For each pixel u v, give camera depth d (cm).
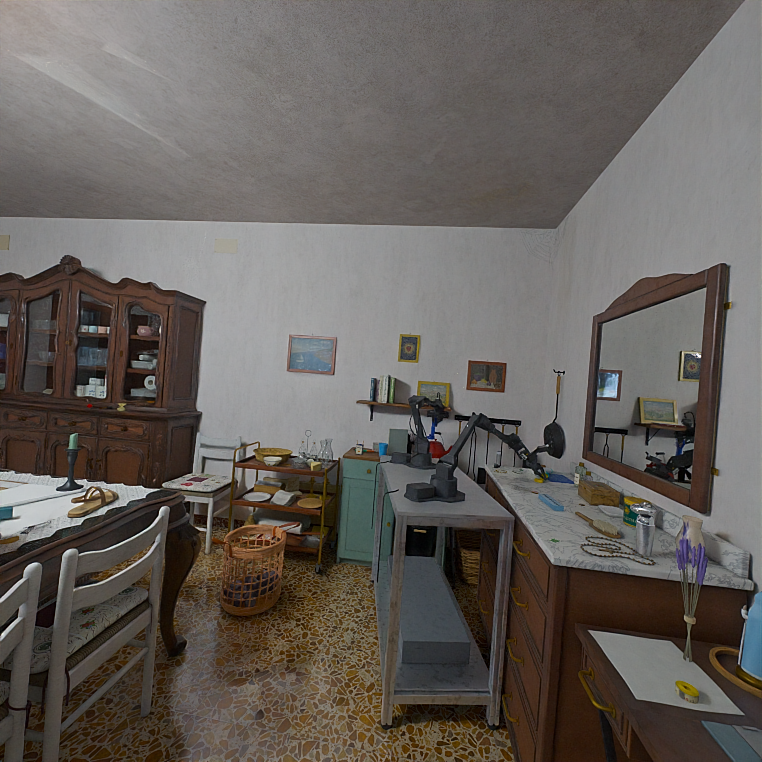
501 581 142.8
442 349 289.2
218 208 288.2
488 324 284.9
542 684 104.4
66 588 100.9
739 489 102.3
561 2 118.3
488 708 145.4
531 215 261.0
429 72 148.5
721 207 116.7
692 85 135.0
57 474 281.1
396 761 128.6
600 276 197.9
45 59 156.6
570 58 137.6
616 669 81.0
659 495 135.9
